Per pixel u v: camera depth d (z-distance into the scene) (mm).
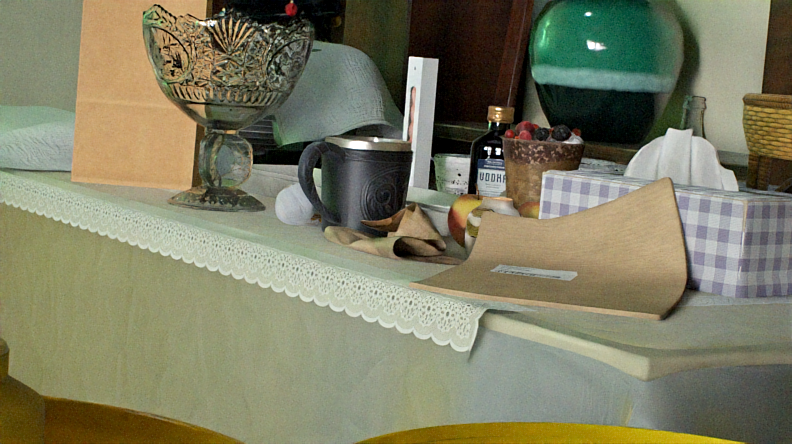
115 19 2067
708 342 1214
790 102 1719
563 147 1731
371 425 1415
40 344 2010
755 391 1200
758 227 1474
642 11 2512
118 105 2074
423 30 2878
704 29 2655
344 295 1426
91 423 411
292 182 2018
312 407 1489
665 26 2526
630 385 1146
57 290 1969
